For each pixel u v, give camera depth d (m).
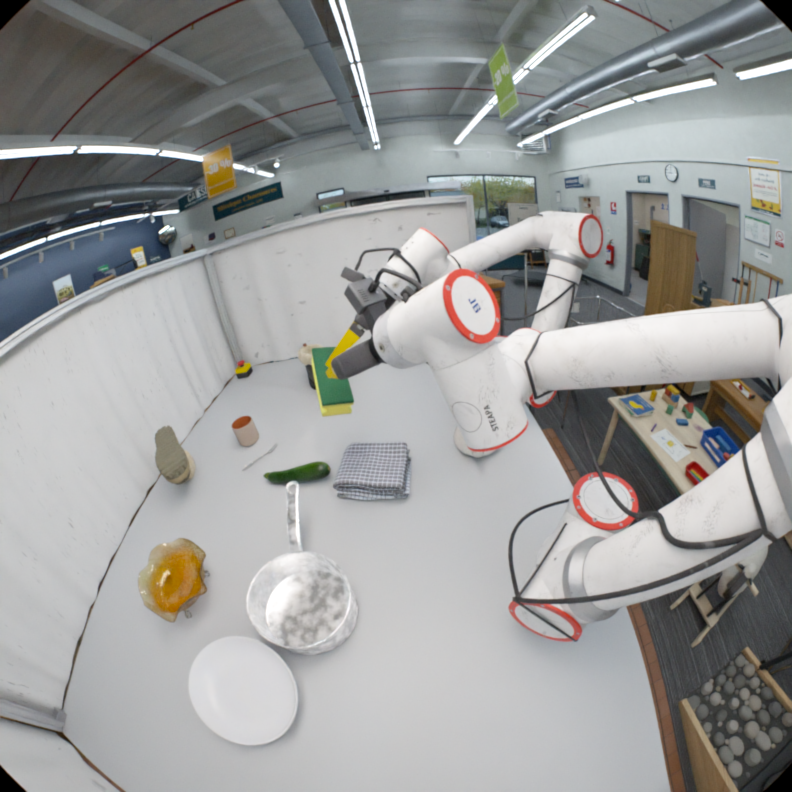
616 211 4.112
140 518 0.701
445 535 0.616
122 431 0.728
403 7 1.271
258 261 1.296
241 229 6.961
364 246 1.290
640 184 3.141
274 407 1.169
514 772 0.167
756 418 1.001
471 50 1.948
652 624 0.755
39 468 0.372
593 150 3.932
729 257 2.470
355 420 1.024
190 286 1.154
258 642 0.392
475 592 0.492
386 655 0.406
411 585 0.526
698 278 2.919
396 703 0.324
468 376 0.302
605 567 0.236
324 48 1.452
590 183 4.559
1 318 1.770
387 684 0.357
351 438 0.946
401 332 0.333
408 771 0.203
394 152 6.040
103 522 0.564
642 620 0.798
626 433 1.832
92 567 0.464
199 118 2.309
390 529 0.649
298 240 1.258
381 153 6.053
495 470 0.752
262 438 1.002
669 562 0.161
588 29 1.005
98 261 4.301
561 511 0.605
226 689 0.319
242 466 0.887
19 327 2.283
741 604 0.510
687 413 1.173
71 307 0.487
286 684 0.343
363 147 5.691
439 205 1.186
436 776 0.189
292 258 1.300
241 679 0.345
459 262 0.688
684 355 0.205
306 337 1.511
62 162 1.394
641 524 0.223
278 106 3.606
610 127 3.073
